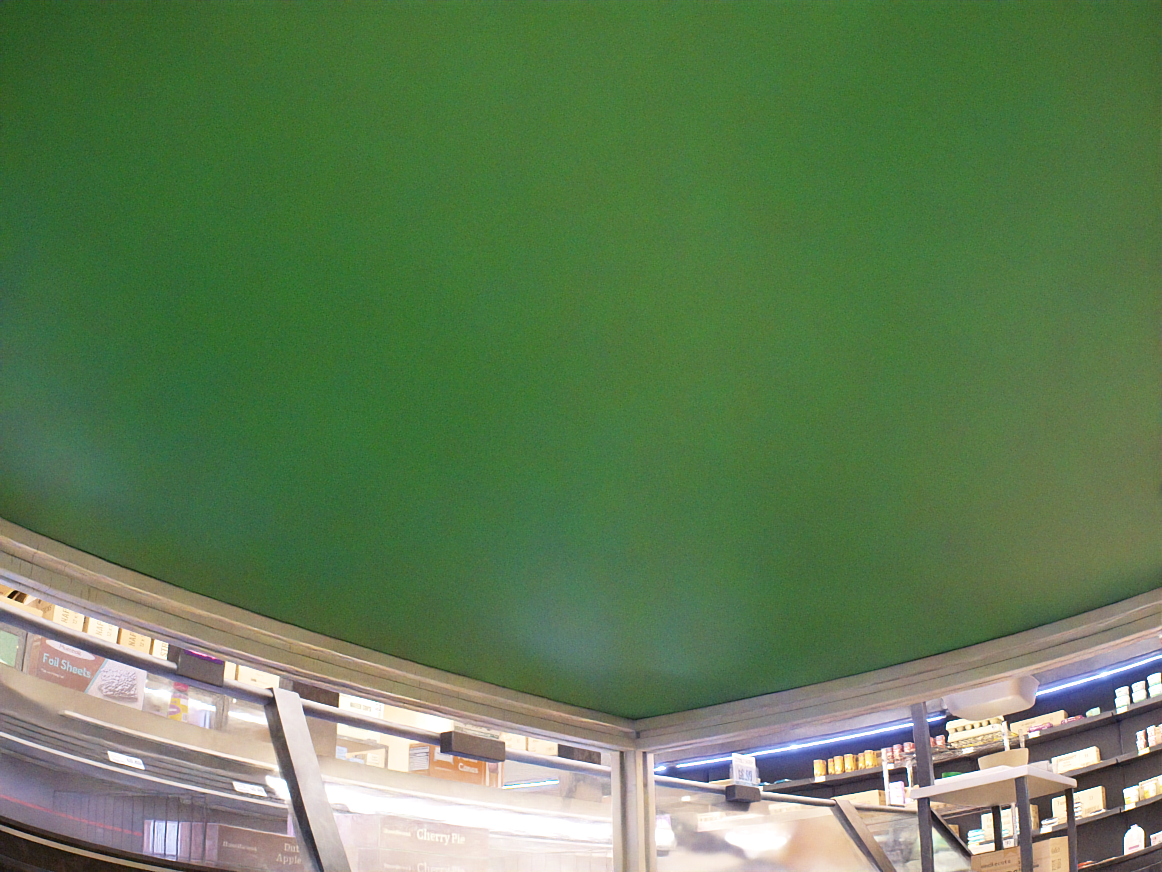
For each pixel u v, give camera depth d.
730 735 1.133
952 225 0.378
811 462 0.570
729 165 0.351
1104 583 0.812
